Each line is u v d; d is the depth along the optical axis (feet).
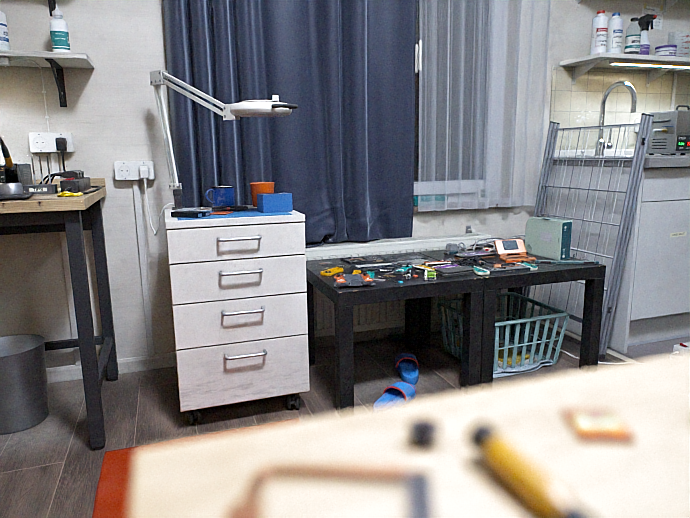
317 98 7.355
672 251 7.701
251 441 0.897
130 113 6.796
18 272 6.704
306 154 7.306
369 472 0.780
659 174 7.362
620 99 9.222
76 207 4.836
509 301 8.551
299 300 5.835
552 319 9.152
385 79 7.545
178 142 6.701
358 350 8.024
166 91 6.886
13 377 5.634
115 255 7.039
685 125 8.390
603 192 7.879
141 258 7.112
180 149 6.711
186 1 6.633
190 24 6.641
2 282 6.666
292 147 7.175
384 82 7.556
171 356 7.472
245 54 6.677
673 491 0.750
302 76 7.097
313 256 7.421
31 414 5.837
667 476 0.785
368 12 7.348
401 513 0.712
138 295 7.225
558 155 8.957
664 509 0.713
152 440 5.569
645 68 9.136
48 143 6.439
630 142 9.460
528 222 7.595
